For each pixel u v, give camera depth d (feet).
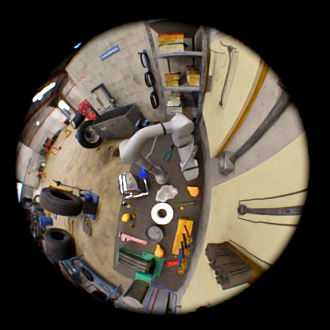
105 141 7.972
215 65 0.653
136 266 1.170
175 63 2.458
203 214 1.754
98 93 4.221
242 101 0.451
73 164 8.155
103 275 2.375
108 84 3.663
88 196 4.898
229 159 0.892
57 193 3.163
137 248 1.579
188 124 0.786
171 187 2.063
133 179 1.610
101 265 2.898
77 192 6.063
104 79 3.202
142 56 2.116
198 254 1.172
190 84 1.958
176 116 0.852
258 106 0.339
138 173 2.456
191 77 1.709
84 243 3.786
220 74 0.647
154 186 2.221
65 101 21.537
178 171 2.270
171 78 1.871
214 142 1.371
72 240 3.725
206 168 2.174
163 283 0.969
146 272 0.846
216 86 0.915
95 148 7.965
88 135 6.903
